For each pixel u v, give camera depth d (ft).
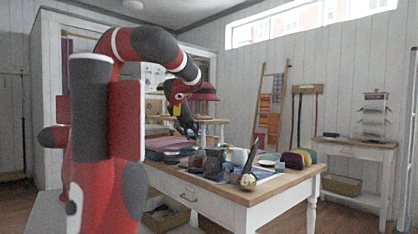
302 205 8.302
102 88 1.450
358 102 7.966
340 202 8.440
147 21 14.262
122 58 2.218
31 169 10.849
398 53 7.125
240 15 11.790
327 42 8.671
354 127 8.078
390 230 6.689
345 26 8.203
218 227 4.890
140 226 3.015
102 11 12.567
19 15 10.212
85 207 1.421
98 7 12.289
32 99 10.442
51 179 7.890
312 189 4.349
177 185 3.918
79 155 1.424
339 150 7.359
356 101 8.010
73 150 1.444
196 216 6.068
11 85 10.172
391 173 7.171
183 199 3.795
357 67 7.959
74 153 1.439
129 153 1.417
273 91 10.133
